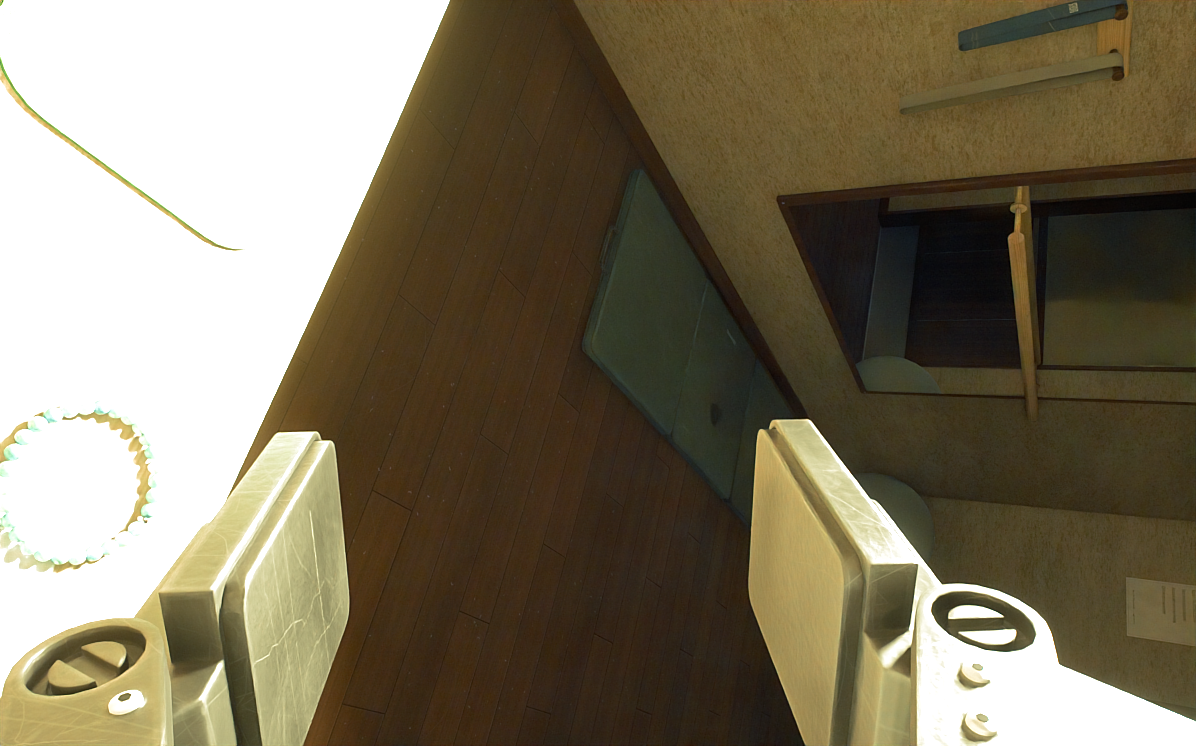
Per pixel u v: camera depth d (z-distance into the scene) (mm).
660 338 2520
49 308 315
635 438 2467
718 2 1932
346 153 439
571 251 2141
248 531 92
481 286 1817
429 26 494
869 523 95
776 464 114
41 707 71
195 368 366
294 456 110
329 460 117
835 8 1871
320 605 112
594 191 2241
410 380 1628
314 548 110
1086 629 3832
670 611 2692
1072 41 1803
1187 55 1768
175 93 355
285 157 403
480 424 1820
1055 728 69
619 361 2295
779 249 2734
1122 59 1757
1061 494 3949
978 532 4219
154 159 347
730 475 3052
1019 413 3342
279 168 400
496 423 1870
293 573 101
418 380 1648
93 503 330
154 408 351
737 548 3223
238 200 381
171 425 357
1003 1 1759
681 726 2773
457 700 1770
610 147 2315
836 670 93
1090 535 4004
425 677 1682
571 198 2139
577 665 2192
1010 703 72
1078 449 3495
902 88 2025
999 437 3576
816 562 98
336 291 1467
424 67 1659
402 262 1606
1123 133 1987
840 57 1986
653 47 2098
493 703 1879
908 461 4051
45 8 311
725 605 3114
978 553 4173
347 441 1493
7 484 298
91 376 329
